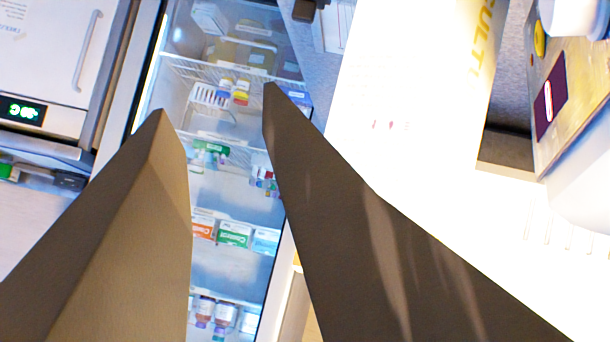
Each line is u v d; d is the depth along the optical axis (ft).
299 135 0.324
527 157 2.493
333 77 2.595
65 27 7.620
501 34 1.407
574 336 2.355
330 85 2.698
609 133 0.875
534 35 1.231
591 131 0.955
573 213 1.215
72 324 0.263
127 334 0.302
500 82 2.241
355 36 1.362
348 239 0.252
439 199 1.291
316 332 8.993
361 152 1.290
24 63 7.595
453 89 1.292
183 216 0.376
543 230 2.403
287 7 2.067
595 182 1.009
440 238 1.305
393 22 1.321
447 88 1.276
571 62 0.979
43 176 9.552
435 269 0.229
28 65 7.587
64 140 7.830
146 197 0.334
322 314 0.224
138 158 0.342
